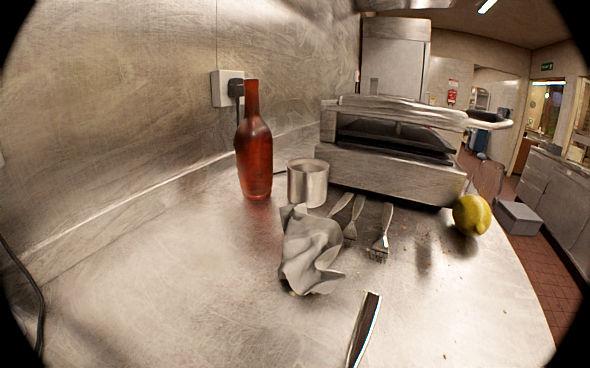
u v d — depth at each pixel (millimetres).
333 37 1031
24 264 114
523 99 2233
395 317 176
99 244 234
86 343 105
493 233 279
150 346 131
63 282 157
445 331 146
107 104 226
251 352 147
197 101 391
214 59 397
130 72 245
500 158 3180
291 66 701
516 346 97
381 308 189
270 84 614
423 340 144
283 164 607
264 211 375
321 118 443
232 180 499
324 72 1010
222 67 425
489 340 118
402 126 528
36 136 135
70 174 192
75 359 83
